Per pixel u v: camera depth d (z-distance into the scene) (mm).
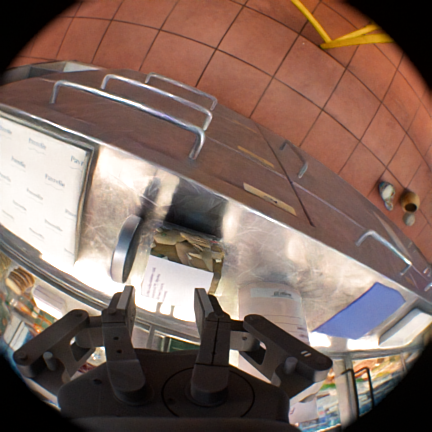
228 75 952
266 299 281
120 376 55
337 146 1097
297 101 993
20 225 256
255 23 782
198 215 251
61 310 493
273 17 750
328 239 284
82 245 289
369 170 1147
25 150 193
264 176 381
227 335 92
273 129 1087
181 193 238
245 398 58
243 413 51
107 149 214
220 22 793
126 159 219
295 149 574
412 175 1114
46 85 301
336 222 396
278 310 267
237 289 314
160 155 241
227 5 731
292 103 1002
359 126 1014
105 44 842
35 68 541
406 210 1193
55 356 66
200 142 285
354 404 327
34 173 209
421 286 470
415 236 1393
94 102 316
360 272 293
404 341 488
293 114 1033
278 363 87
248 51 875
